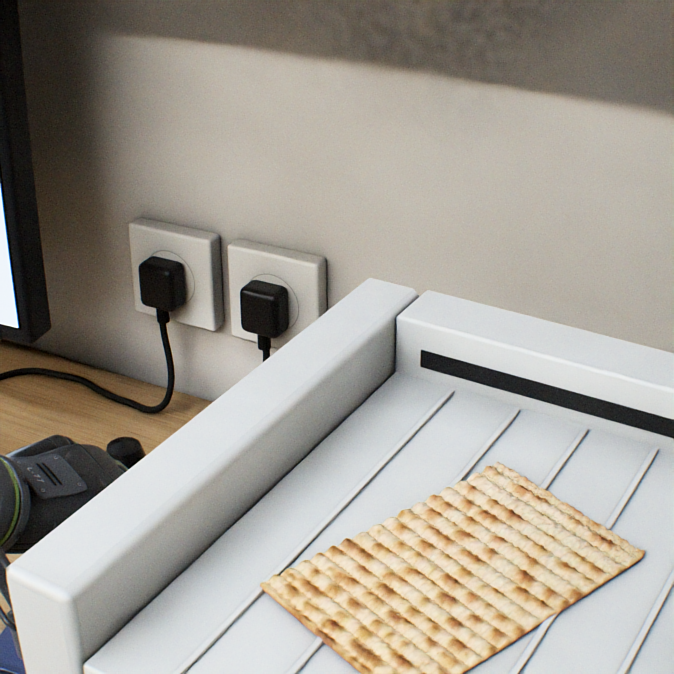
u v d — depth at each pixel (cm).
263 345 100.7
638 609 59.8
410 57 87.8
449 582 61.2
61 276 113.6
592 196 85.8
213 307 104.3
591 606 60.1
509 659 57.0
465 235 92.0
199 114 98.5
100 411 109.0
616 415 73.0
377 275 97.2
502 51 84.3
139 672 56.2
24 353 118.1
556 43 82.2
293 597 60.4
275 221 99.5
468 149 88.8
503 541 64.0
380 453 72.1
